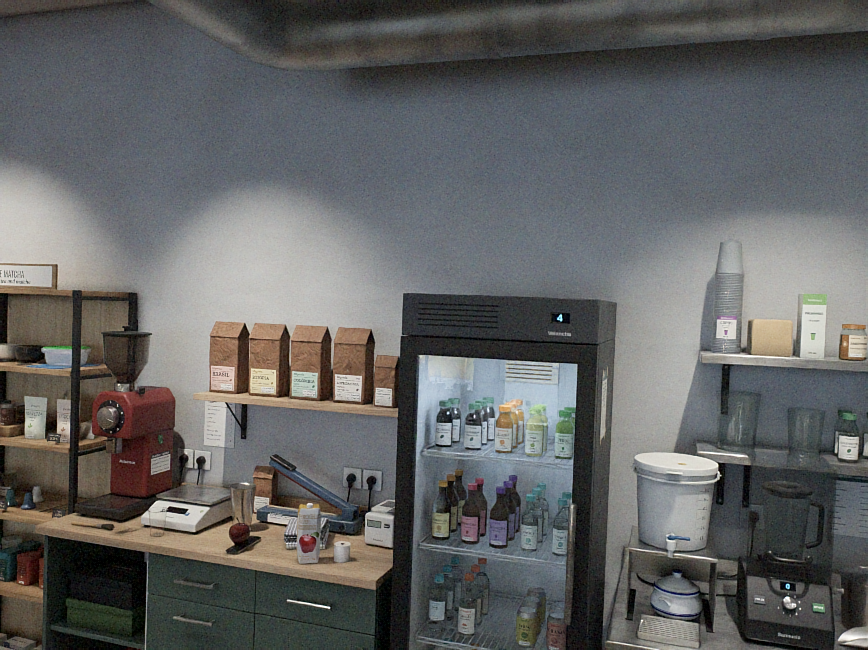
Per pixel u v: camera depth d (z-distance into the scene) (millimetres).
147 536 2730
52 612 2879
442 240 2915
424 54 2361
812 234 2502
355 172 3028
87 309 3451
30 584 3238
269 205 3156
